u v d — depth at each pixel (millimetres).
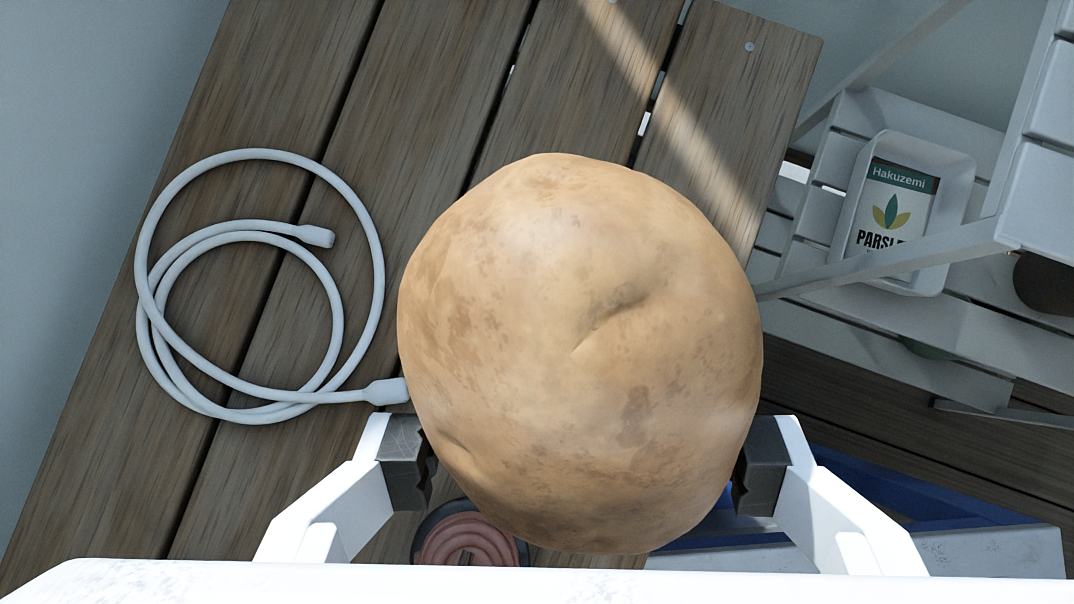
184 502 370
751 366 109
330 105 379
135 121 397
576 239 94
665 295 97
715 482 125
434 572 105
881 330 957
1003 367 644
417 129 378
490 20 383
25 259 353
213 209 374
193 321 370
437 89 380
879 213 636
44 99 329
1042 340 646
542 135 379
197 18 418
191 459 365
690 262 99
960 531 570
